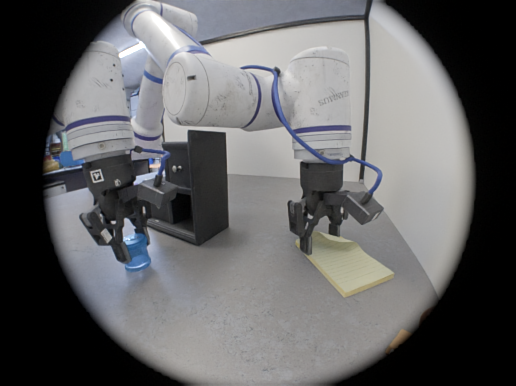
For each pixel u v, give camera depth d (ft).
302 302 0.801
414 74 1.164
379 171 0.838
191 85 0.720
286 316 0.731
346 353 0.554
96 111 0.742
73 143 0.731
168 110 0.870
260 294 0.854
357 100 2.845
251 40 3.198
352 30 2.636
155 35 1.088
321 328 0.667
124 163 0.891
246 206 2.010
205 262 1.090
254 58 3.251
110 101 0.788
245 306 0.785
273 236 1.388
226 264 1.075
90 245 1.193
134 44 7.862
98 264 1.001
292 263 1.079
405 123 1.376
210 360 0.548
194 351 0.576
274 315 0.738
